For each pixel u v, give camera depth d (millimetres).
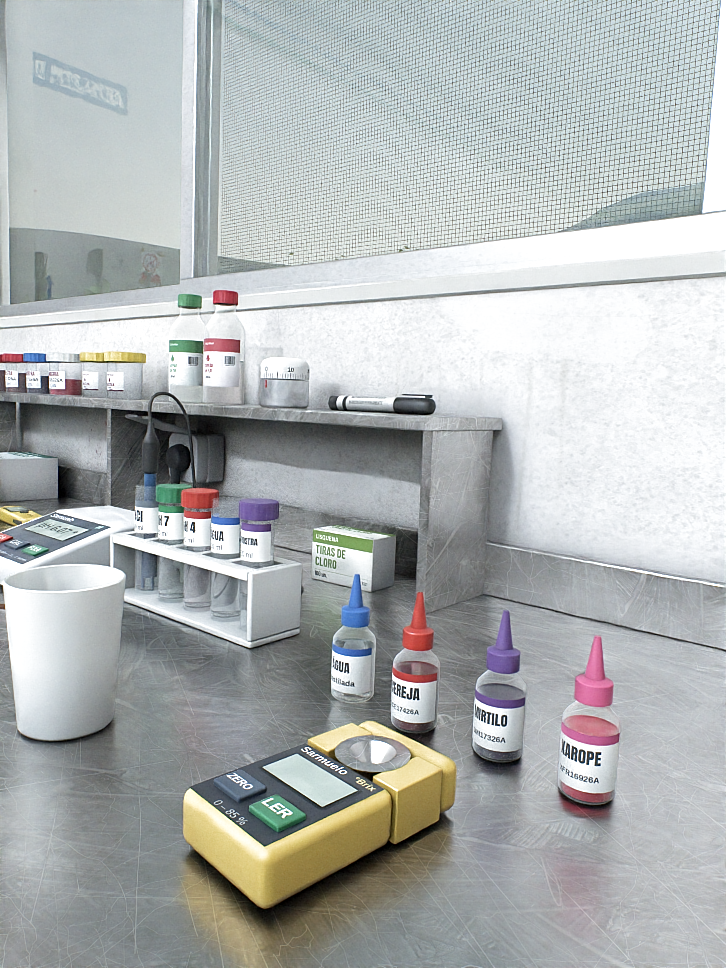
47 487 1403
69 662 436
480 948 289
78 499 1409
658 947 293
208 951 282
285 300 1025
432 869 337
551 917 308
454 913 308
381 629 687
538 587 783
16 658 439
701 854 356
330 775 357
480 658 619
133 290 1495
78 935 287
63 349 1445
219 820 321
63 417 1460
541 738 474
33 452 1552
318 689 539
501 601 802
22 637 432
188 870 329
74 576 493
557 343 770
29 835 350
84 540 793
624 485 732
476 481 792
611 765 394
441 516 747
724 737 486
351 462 968
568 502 772
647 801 403
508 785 414
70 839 348
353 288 943
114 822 363
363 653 513
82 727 447
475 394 838
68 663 435
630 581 717
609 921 307
